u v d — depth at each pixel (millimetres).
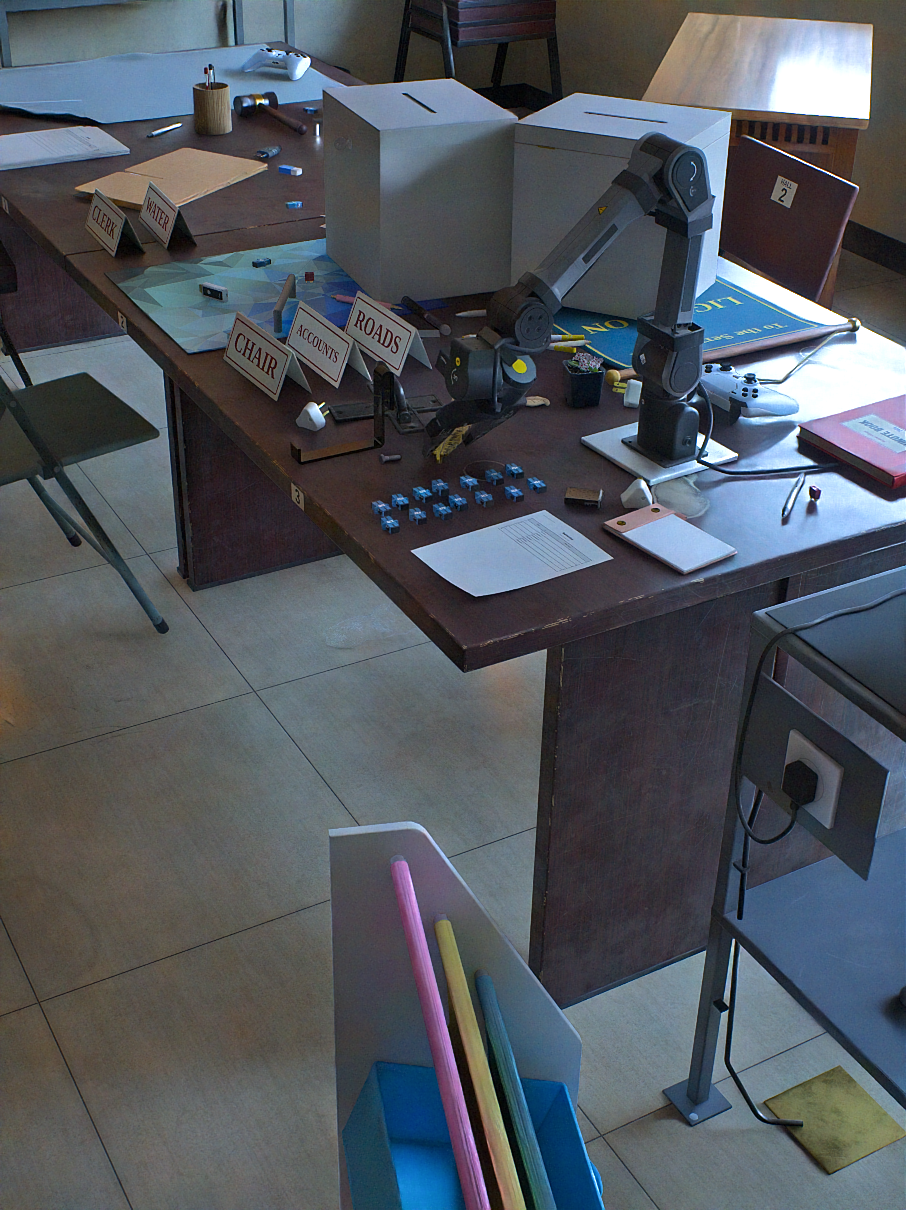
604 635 2013
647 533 2032
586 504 2102
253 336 2437
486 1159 1497
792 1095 2209
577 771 2111
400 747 2891
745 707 1848
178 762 2840
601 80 6336
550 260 2005
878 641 1736
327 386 2426
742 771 1886
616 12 6140
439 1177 1734
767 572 2001
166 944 2445
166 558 3464
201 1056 2254
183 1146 2120
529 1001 1701
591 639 2005
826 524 2077
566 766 2095
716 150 2665
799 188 3244
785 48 4481
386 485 2147
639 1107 2192
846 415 2324
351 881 1566
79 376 3255
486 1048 1727
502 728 2948
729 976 2411
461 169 2643
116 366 4362
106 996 2350
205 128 3622
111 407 3129
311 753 2870
